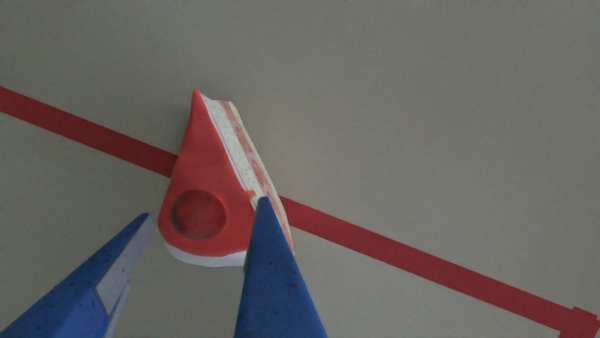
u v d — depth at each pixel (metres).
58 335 0.122
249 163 0.225
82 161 0.266
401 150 0.252
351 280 0.262
